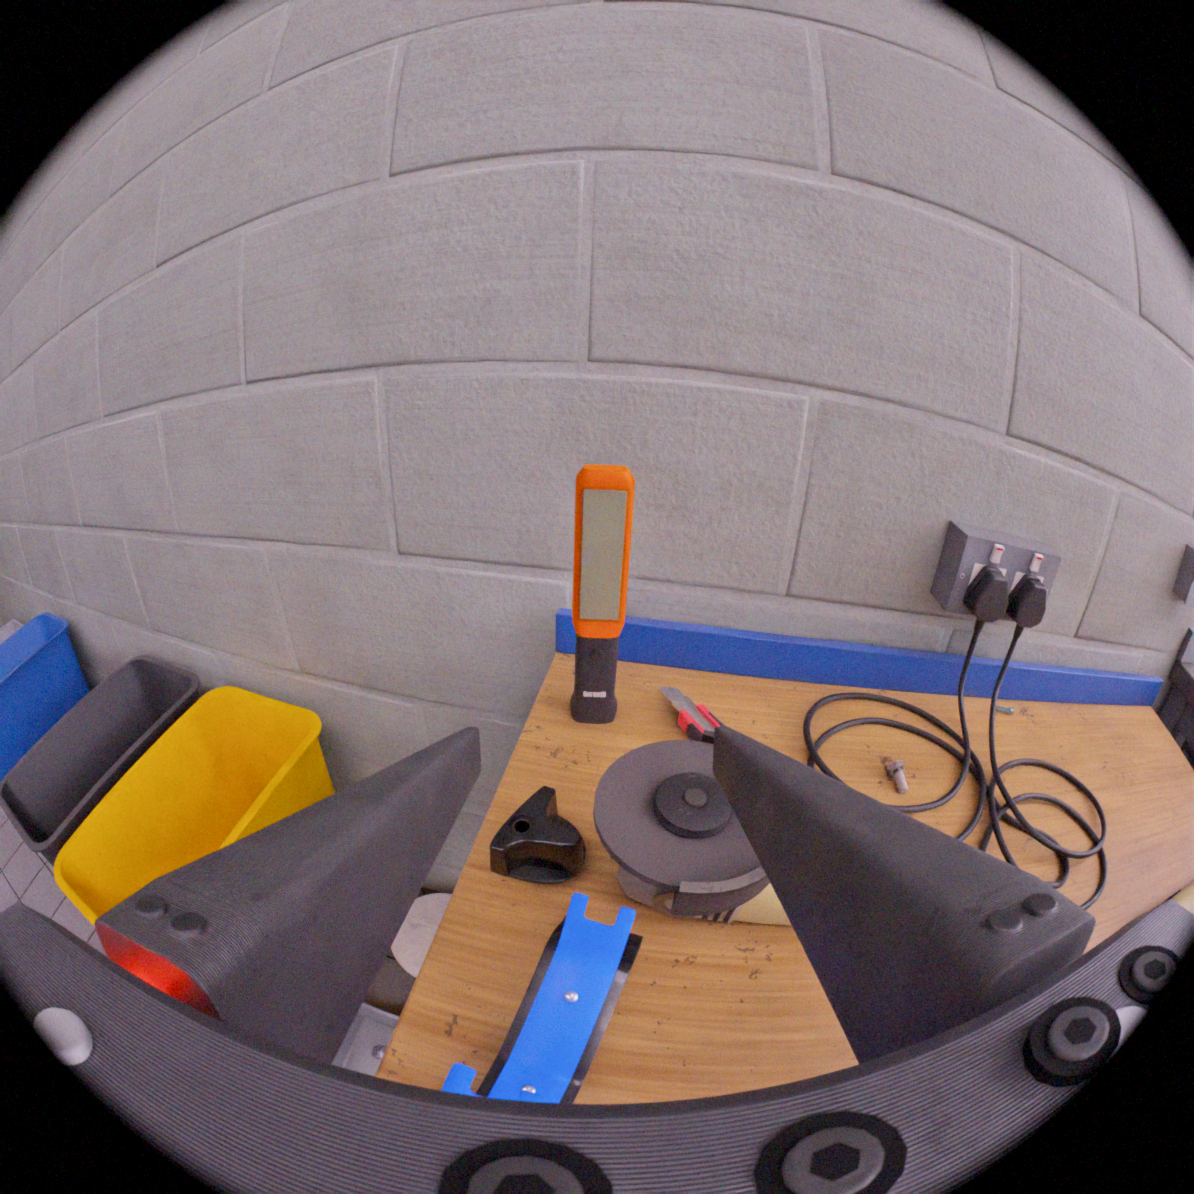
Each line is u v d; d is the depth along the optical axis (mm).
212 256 454
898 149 290
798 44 248
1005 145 234
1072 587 445
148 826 568
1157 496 349
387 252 439
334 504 594
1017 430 393
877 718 478
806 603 539
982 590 415
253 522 633
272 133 362
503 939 288
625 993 256
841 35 224
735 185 357
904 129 274
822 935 62
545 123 351
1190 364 241
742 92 300
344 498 587
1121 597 425
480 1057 210
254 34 253
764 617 555
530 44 297
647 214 388
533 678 655
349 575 638
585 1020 215
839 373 423
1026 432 390
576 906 249
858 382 422
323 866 56
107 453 638
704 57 283
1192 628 387
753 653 542
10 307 509
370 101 344
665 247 401
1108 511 389
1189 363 242
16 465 738
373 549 613
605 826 270
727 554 531
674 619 578
